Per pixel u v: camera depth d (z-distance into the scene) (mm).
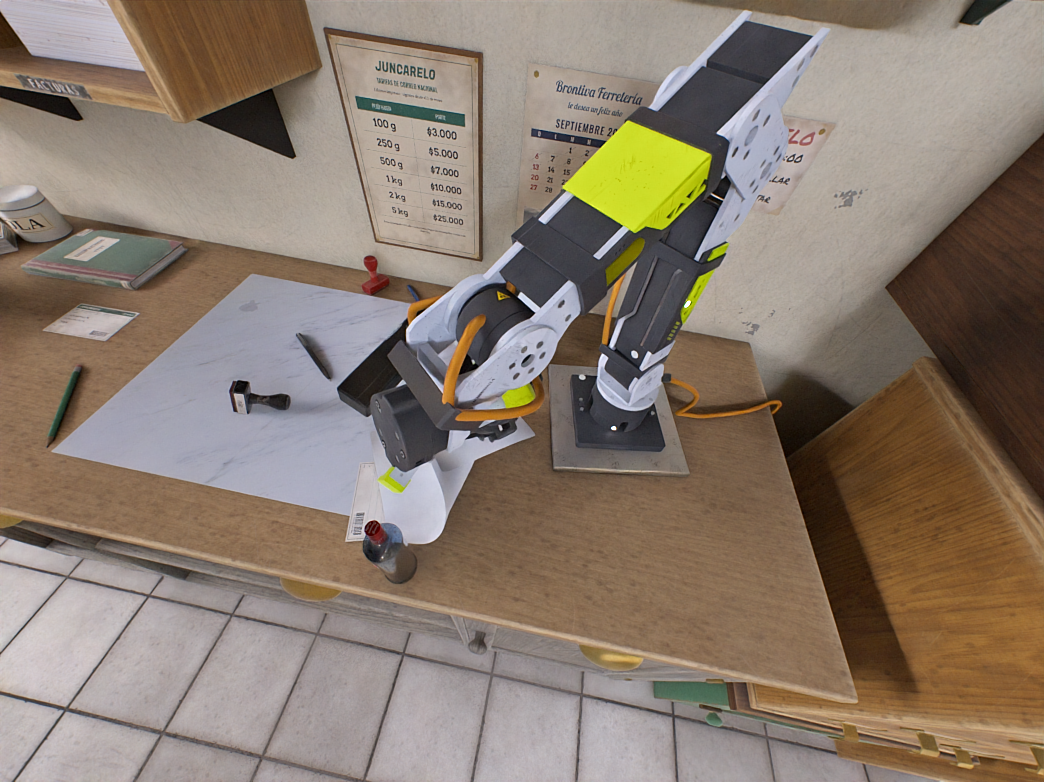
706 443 621
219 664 1085
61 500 475
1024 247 464
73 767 936
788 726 1020
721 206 303
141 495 487
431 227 714
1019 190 482
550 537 502
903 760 918
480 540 491
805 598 483
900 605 515
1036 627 382
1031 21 405
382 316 738
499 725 1058
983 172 510
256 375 621
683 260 347
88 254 749
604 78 502
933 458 510
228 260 807
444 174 634
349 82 555
